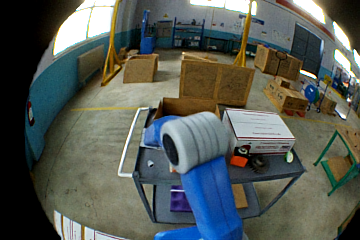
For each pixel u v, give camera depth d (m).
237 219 0.300
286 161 0.873
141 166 0.761
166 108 0.930
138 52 4.900
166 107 0.926
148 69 3.444
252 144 0.847
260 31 6.933
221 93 2.798
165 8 5.792
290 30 6.659
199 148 0.255
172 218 1.180
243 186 1.513
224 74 2.562
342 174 1.520
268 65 5.236
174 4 5.687
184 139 0.245
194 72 2.509
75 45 2.324
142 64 3.395
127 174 0.676
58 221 0.651
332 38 6.146
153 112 1.131
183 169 0.260
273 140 0.845
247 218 1.248
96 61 3.602
